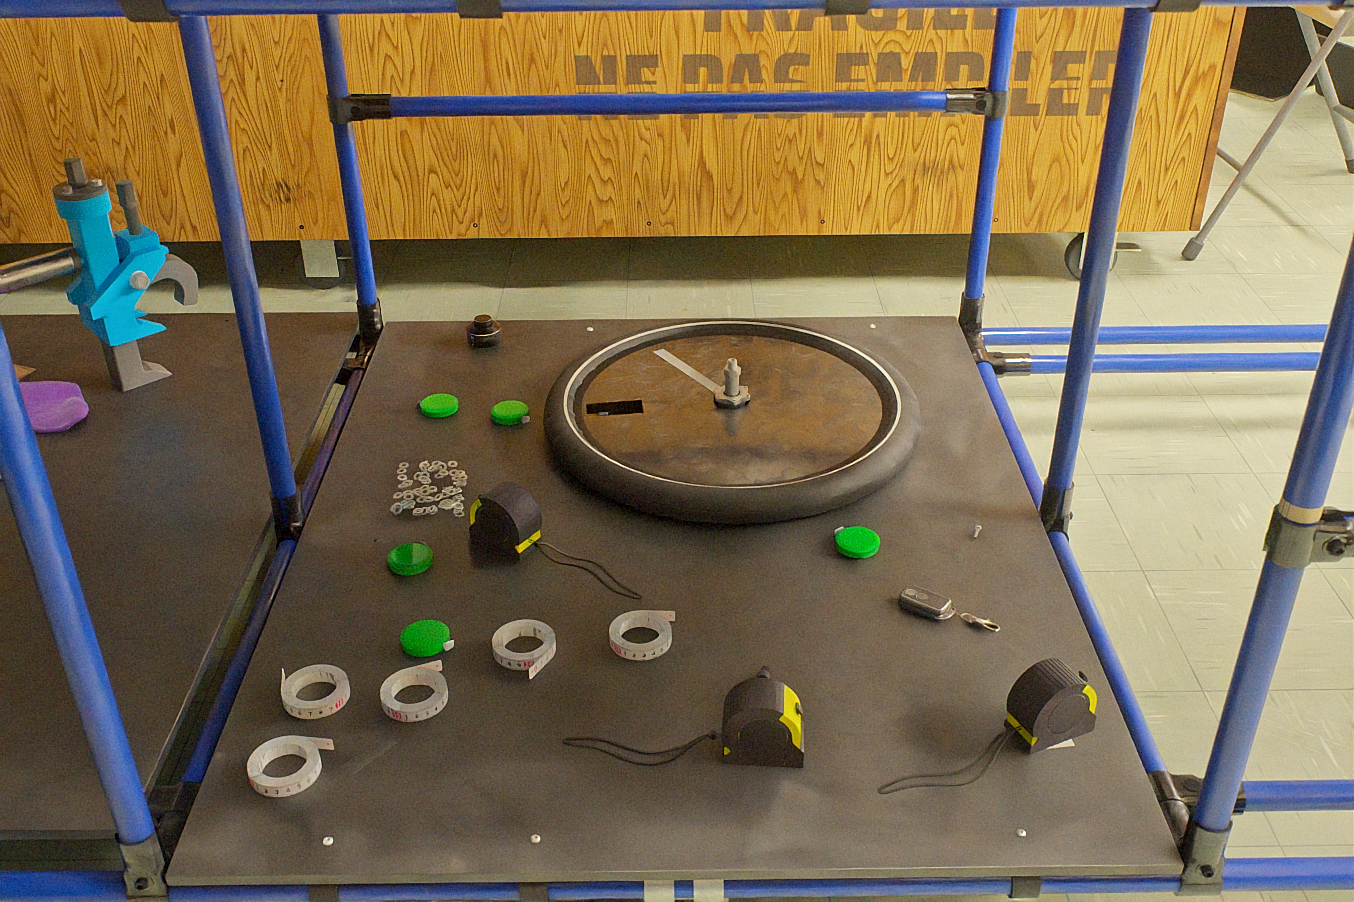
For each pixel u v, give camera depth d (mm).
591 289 2467
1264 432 2017
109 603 1437
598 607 1425
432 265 2564
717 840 1151
